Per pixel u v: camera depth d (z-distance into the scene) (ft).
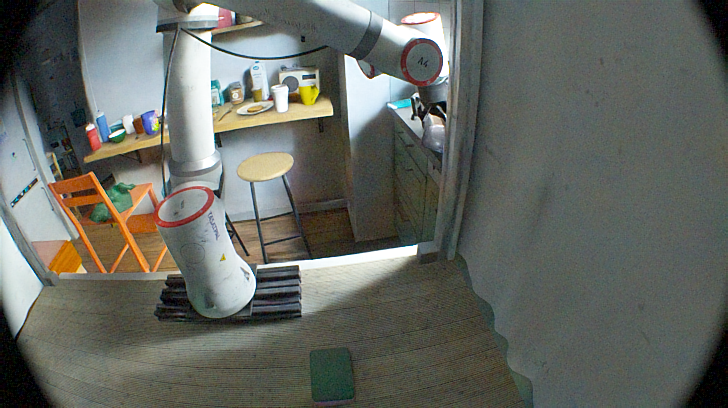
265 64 5.436
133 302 1.741
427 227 4.103
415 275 2.047
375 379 1.406
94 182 3.031
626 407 0.560
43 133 10.193
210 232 1.427
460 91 1.470
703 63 0.336
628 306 0.671
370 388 1.361
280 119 4.575
